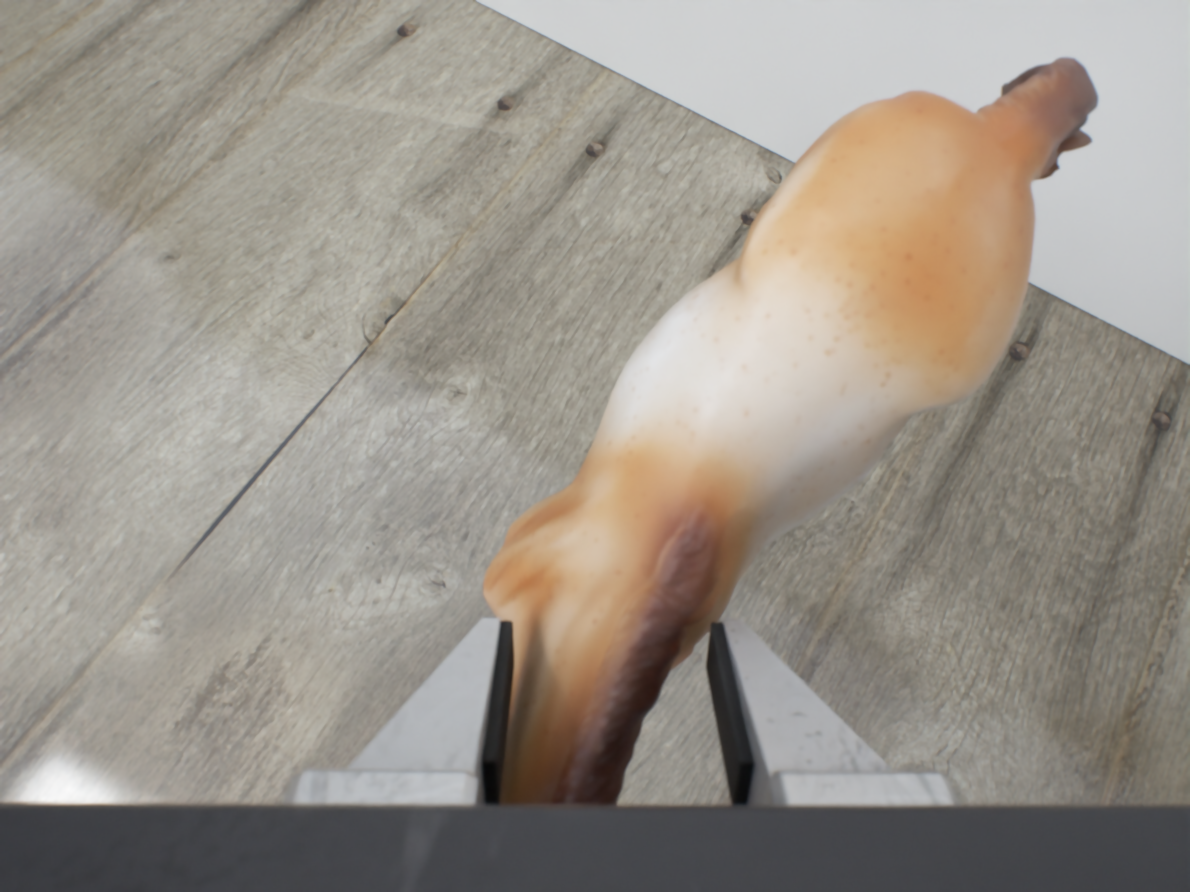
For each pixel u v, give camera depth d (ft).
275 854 0.219
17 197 1.819
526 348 1.740
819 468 0.451
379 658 1.472
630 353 1.749
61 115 1.916
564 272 1.821
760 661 0.396
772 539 0.490
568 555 0.447
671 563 0.417
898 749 1.460
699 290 0.480
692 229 1.887
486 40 2.086
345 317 1.745
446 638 1.493
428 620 1.504
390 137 1.944
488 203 1.884
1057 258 1.782
